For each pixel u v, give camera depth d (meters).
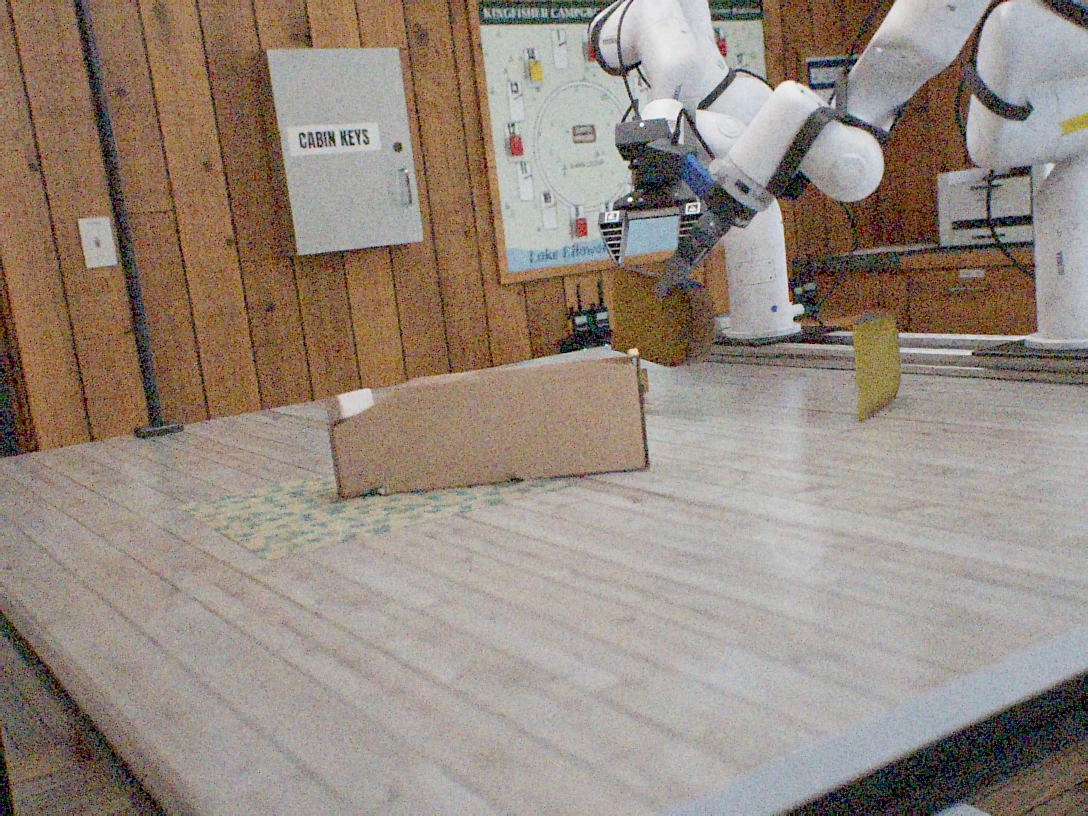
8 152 2.755
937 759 0.659
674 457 1.275
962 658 0.675
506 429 1.229
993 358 1.523
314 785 0.608
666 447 1.332
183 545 1.137
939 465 1.115
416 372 3.372
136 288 1.837
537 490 1.190
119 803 2.705
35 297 2.803
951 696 0.644
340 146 3.106
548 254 3.572
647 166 1.409
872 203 4.337
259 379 3.123
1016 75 1.369
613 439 1.228
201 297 3.027
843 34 4.195
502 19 3.433
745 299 1.928
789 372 1.769
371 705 0.700
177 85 2.964
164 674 0.795
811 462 1.182
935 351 1.605
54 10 2.806
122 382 2.938
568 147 3.585
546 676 0.713
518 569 0.934
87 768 2.912
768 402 1.541
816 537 0.931
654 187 1.624
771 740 0.600
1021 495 0.987
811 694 0.648
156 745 0.682
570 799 0.563
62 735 3.134
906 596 0.781
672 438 1.378
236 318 3.079
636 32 1.800
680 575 0.874
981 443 1.184
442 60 3.352
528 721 0.653
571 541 0.996
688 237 1.400
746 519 1.003
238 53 3.040
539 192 3.540
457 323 3.433
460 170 3.406
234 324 3.078
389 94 3.172
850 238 4.289
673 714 0.641
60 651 0.869
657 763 0.588
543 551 0.976
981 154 1.457
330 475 1.385
